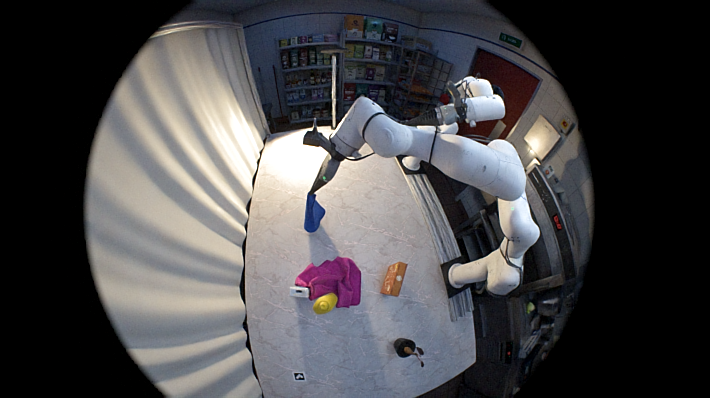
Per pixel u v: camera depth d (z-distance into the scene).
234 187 0.654
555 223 0.251
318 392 0.333
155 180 0.201
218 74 0.383
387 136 0.236
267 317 0.509
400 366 0.396
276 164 0.938
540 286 0.278
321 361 0.423
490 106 0.212
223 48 0.327
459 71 1.083
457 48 0.865
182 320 0.189
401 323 0.505
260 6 0.680
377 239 0.700
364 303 0.558
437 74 1.492
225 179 0.578
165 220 0.233
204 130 0.383
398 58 1.790
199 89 0.301
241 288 0.779
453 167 0.211
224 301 0.415
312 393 0.328
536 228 0.131
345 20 1.154
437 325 0.480
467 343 0.396
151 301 0.122
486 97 0.211
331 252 0.668
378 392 0.328
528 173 0.440
